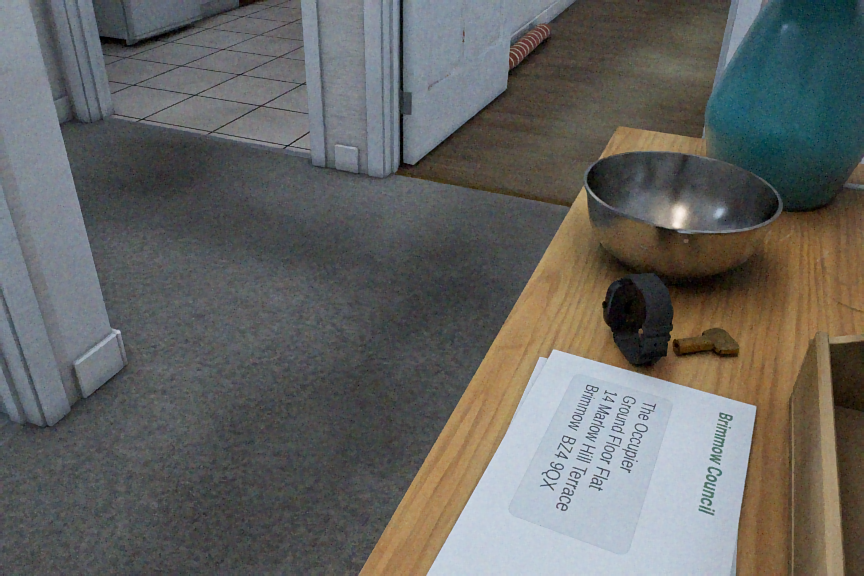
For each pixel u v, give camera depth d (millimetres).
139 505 1339
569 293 480
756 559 309
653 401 388
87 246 1504
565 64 3824
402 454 1463
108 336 1608
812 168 556
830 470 284
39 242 1390
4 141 1274
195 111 3103
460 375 1674
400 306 1903
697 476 344
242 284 1975
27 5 1256
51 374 1469
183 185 2487
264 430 1510
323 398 1597
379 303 1913
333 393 1612
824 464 288
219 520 1315
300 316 1855
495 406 386
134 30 3832
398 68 2475
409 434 1511
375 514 1335
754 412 383
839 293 488
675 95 3432
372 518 1328
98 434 1489
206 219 2284
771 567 306
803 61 532
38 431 1491
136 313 1850
